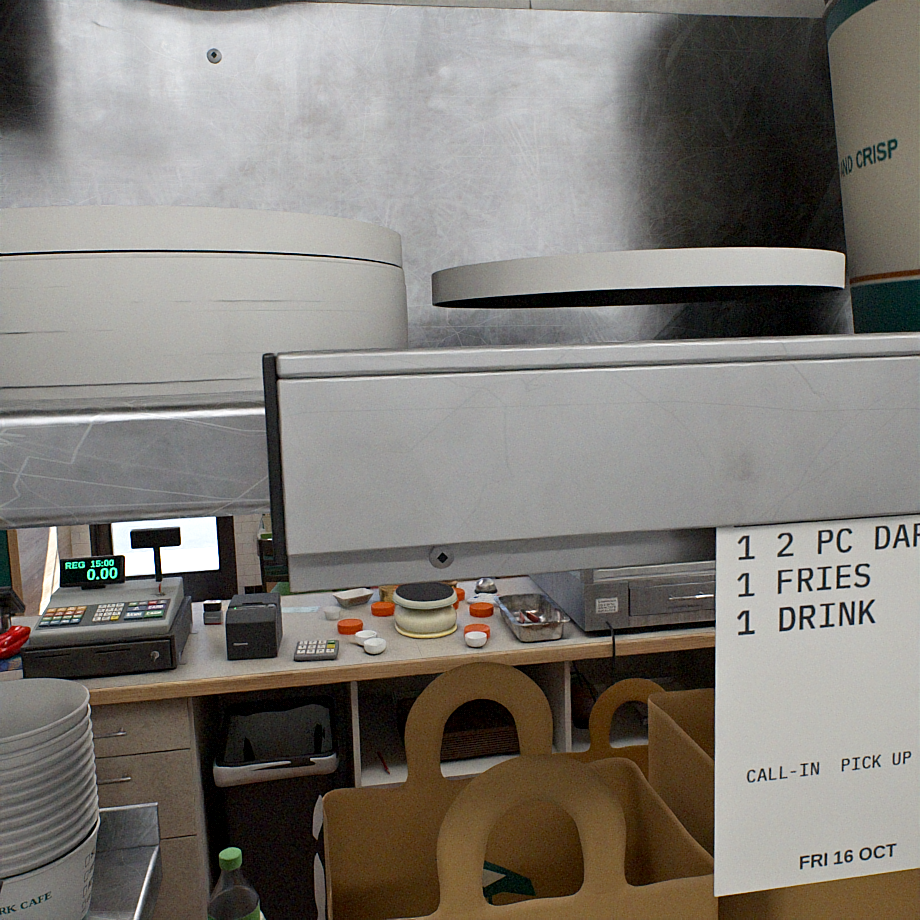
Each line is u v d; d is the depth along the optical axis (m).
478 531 0.217
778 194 0.545
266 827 2.635
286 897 2.681
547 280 0.316
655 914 0.600
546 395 0.216
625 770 0.772
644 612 2.706
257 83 0.486
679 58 0.524
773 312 0.554
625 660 3.427
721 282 0.306
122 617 2.576
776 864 0.246
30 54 0.465
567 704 2.691
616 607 2.692
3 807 0.496
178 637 2.595
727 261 0.305
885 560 0.241
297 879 2.678
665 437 0.222
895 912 0.603
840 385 0.229
